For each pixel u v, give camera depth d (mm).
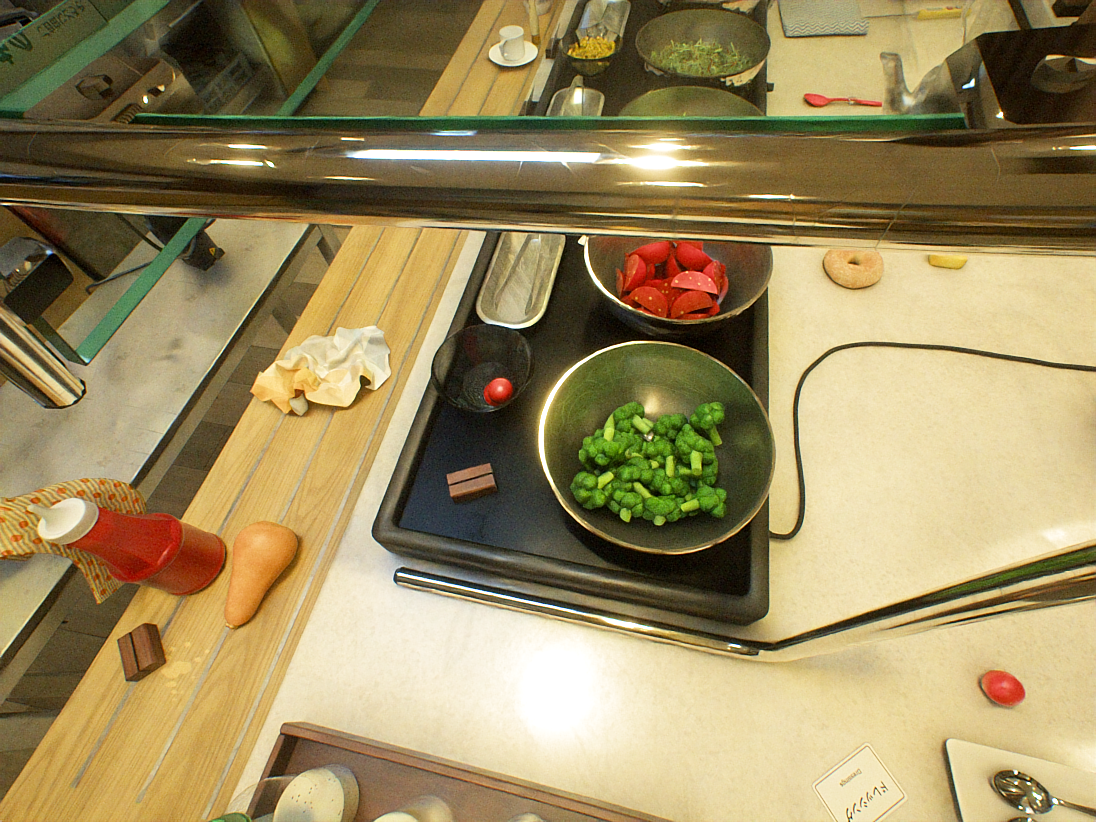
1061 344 715
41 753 570
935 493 615
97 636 1339
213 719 575
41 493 517
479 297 723
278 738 486
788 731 502
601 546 557
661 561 546
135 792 547
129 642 601
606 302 628
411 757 472
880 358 717
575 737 507
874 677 522
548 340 703
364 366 766
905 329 740
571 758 499
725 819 471
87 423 827
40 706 1267
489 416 647
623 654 542
